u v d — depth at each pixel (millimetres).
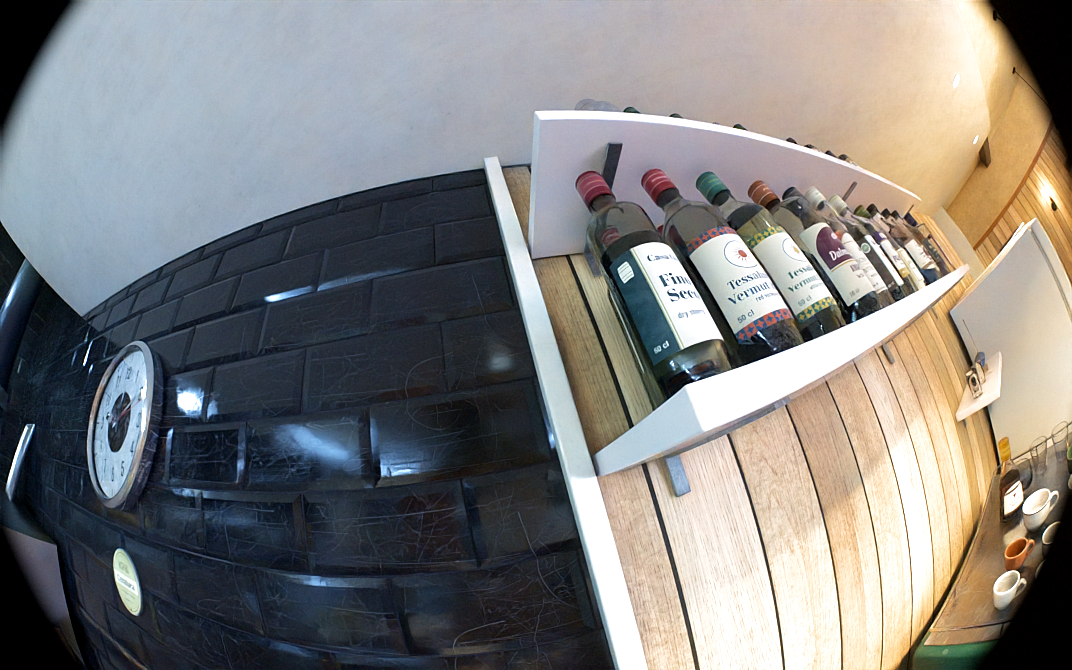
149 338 366
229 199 447
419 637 215
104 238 294
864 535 239
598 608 243
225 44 209
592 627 231
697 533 281
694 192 407
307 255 475
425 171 571
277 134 394
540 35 384
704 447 333
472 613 236
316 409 342
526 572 263
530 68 436
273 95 331
